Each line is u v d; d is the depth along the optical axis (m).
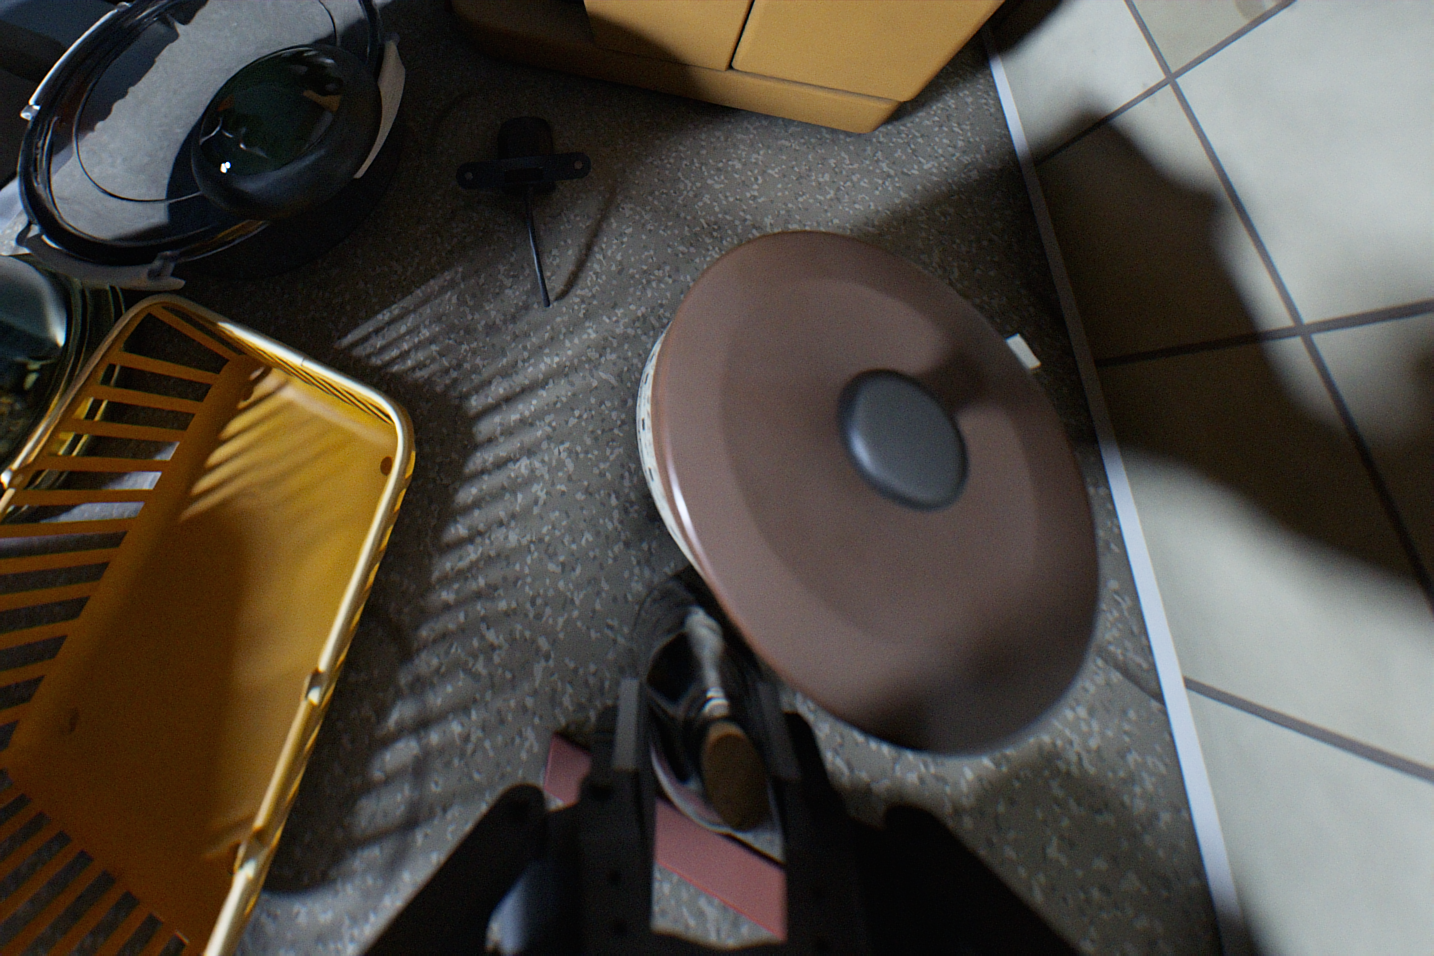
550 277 0.283
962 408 0.132
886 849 0.098
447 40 0.398
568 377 0.253
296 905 0.162
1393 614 0.127
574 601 0.203
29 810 0.169
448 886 0.093
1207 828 0.152
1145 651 0.180
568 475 0.229
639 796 0.114
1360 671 0.130
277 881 0.165
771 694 0.136
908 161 0.306
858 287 0.153
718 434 0.134
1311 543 0.146
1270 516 0.158
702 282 0.160
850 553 0.117
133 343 0.270
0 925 0.161
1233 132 0.191
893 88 0.271
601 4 0.291
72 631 0.200
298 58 0.228
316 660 0.196
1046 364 0.238
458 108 0.358
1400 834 0.116
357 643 0.201
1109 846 0.154
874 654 0.107
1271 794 0.141
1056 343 0.243
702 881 0.152
